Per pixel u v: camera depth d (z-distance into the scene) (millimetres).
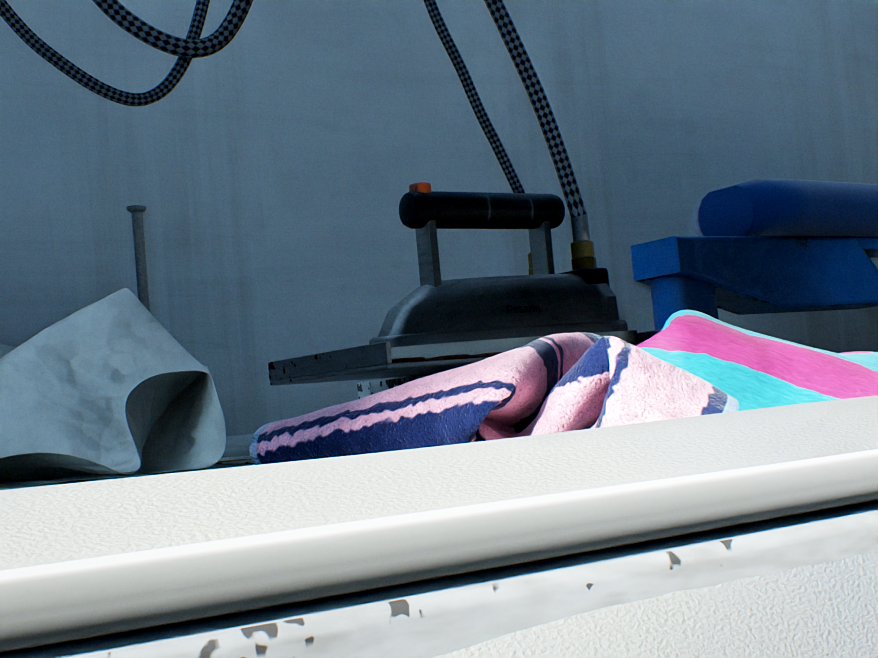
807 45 1973
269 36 1468
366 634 219
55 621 189
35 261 1297
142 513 225
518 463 273
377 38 1547
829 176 1968
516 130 1647
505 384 432
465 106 1607
